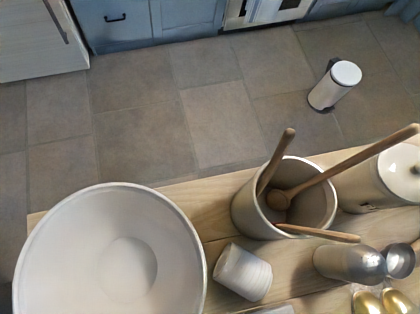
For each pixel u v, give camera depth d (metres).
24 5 1.189
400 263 0.494
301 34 1.822
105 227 0.490
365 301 0.461
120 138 1.545
